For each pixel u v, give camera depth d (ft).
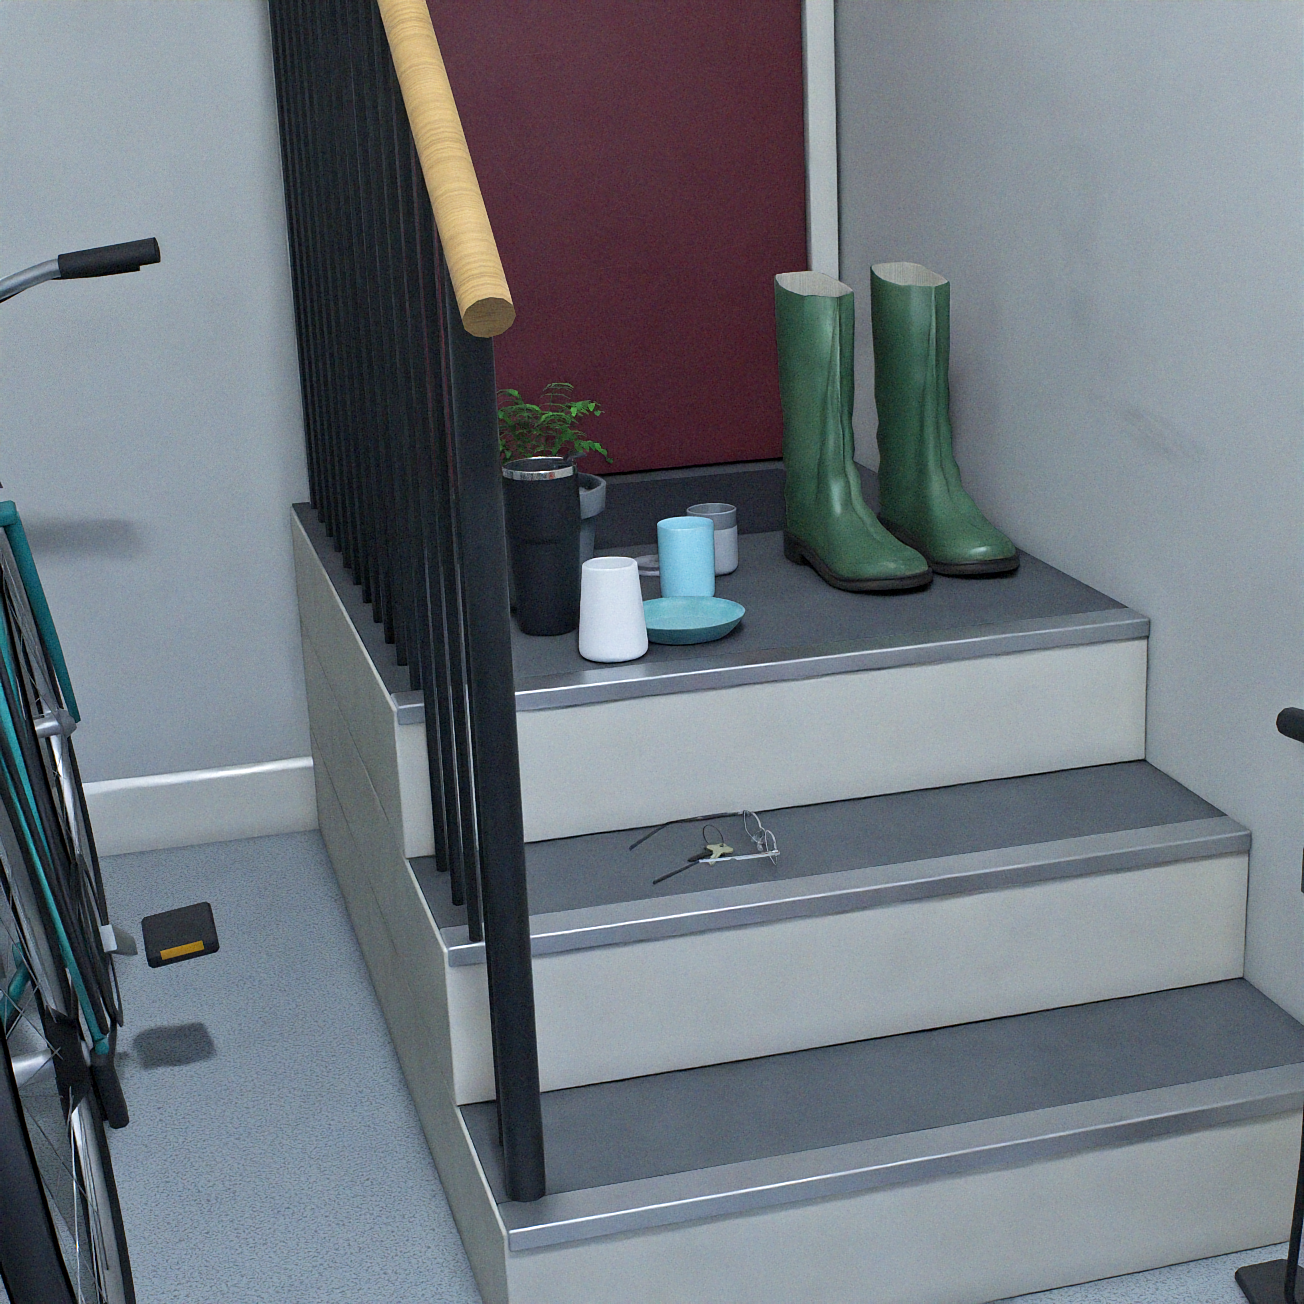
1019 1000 7.787
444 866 7.785
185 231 10.611
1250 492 7.597
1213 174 7.590
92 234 10.501
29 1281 5.416
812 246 11.284
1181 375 7.985
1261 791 7.757
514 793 6.350
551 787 7.988
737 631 8.494
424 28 6.361
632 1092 7.372
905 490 9.523
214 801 11.370
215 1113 8.564
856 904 7.495
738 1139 7.035
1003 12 9.110
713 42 10.919
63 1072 6.408
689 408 11.400
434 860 7.898
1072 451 8.958
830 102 11.103
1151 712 8.529
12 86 10.227
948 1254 7.005
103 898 10.379
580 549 8.894
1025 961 7.749
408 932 8.075
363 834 9.292
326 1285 7.360
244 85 10.499
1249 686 7.757
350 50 7.897
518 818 6.380
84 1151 6.572
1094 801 8.195
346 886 10.370
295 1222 7.758
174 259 10.633
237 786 11.381
